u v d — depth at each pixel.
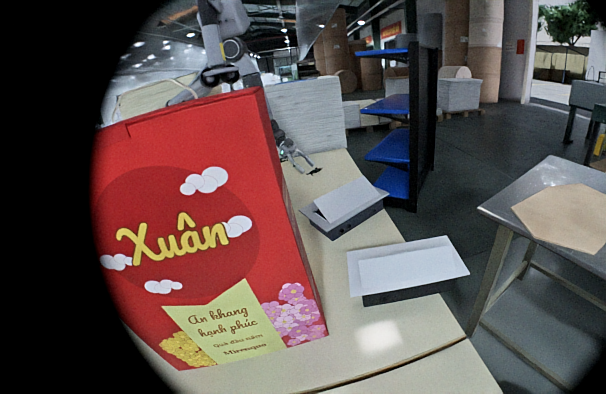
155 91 0.965
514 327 1.096
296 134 1.325
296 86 1.209
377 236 0.715
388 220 0.782
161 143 0.207
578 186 0.788
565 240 0.557
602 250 0.509
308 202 0.918
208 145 0.228
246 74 0.677
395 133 2.555
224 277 0.304
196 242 0.268
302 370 0.386
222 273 0.300
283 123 1.271
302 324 0.405
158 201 0.229
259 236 0.297
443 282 0.503
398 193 2.137
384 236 0.713
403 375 0.372
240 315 0.345
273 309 0.364
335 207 0.721
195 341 0.337
